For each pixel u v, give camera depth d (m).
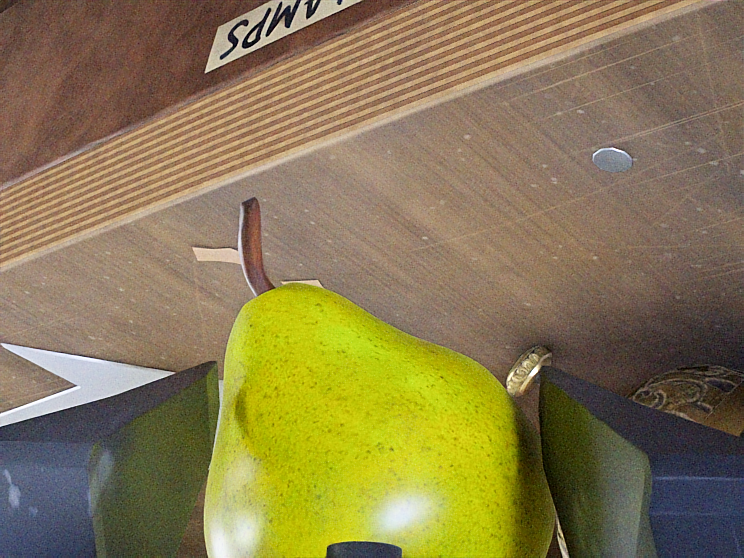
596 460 0.232
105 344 0.490
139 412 0.238
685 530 0.197
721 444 0.208
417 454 0.265
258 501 0.275
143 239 0.419
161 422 0.247
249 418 0.284
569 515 0.252
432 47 0.337
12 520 0.217
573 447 0.247
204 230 0.406
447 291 0.401
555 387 0.258
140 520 0.241
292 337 0.284
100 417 0.234
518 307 0.399
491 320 0.409
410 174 0.355
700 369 0.381
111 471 0.224
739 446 0.207
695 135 0.312
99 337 0.486
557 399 0.257
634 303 0.381
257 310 0.291
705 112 0.304
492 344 0.422
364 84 0.352
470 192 0.355
